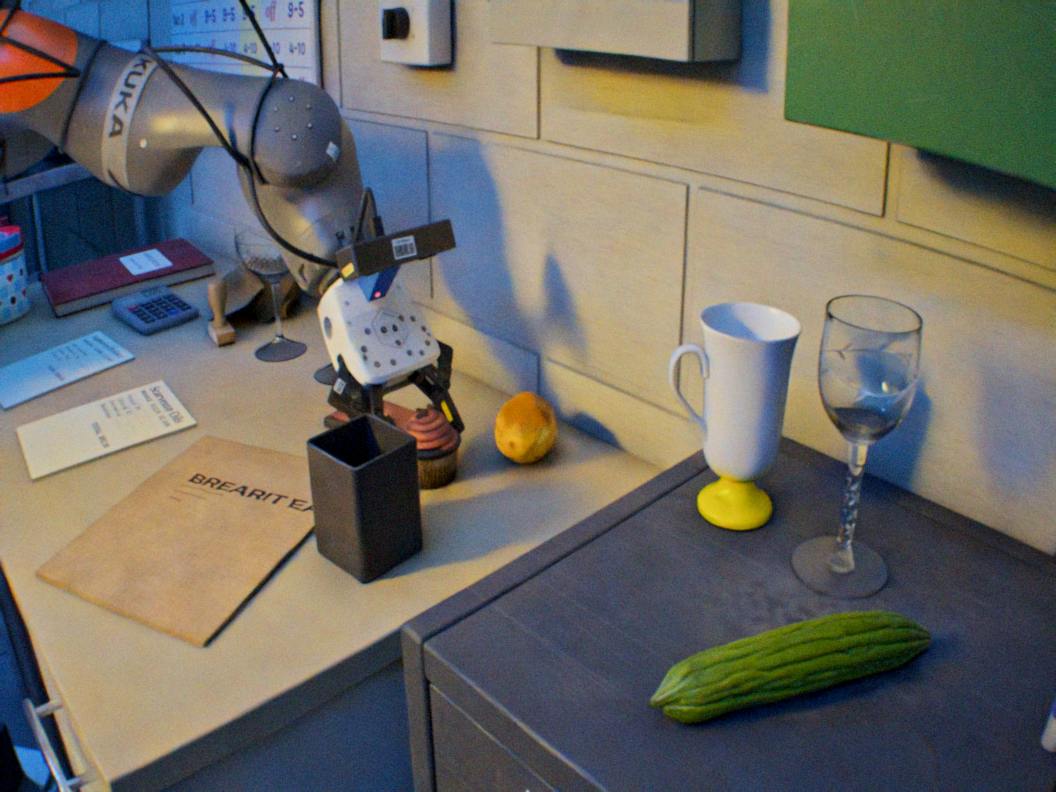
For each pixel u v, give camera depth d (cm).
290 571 76.3
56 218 268.0
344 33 115.8
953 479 67.1
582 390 98.0
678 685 47.7
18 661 124.8
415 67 106.1
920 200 63.7
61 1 222.6
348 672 67.3
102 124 86.2
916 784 43.1
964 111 45.5
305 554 78.6
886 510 67.3
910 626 50.9
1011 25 41.4
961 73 44.9
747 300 78.8
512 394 107.4
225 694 62.6
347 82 118.0
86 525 81.9
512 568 62.1
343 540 74.8
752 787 44.3
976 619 54.8
